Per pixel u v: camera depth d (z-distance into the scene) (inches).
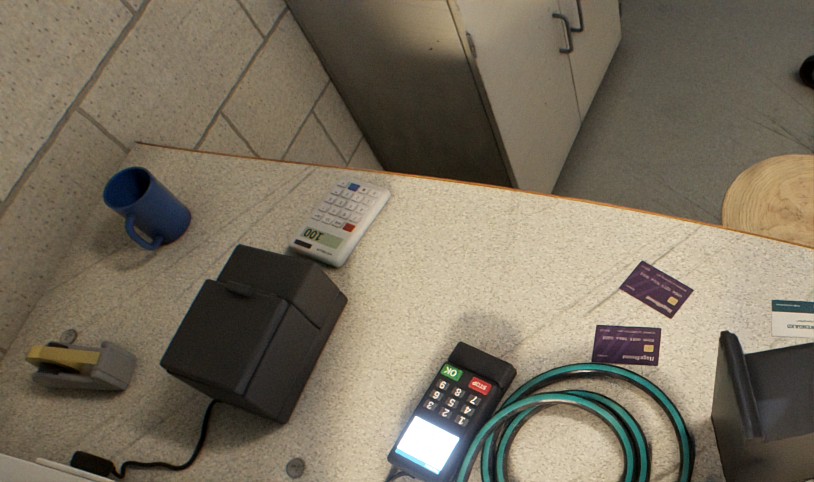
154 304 35.11
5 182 32.43
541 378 32.87
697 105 82.03
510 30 53.77
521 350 33.95
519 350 33.95
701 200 77.84
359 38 49.25
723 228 35.90
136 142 38.55
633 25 86.44
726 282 34.95
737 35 85.83
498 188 36.77
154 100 39.00
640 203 77.74
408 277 35.19
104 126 36.44
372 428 32.90
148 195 33.00
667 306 34.53
